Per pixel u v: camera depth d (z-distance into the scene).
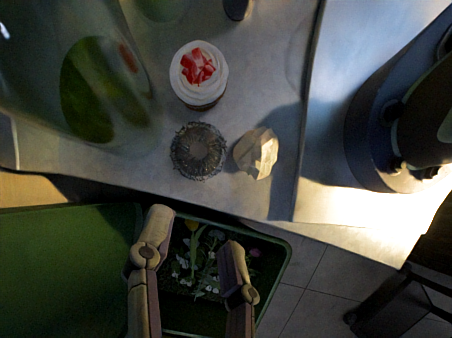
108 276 0.457
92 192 0.390
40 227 0.225
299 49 0.183
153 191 0.254
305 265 1.304
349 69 0.182
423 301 1.278
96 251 0.377
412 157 0.174
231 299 0.099
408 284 1.185
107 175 0.240
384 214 0.263
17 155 0.165
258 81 0.198
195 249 0.711
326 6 0.162
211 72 0.160
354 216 0.264
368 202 0.255
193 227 0.700
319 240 0.295
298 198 0.251
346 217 0.265
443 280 1.433
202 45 0.153
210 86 0.165
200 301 0.932
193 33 0.175
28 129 0.167
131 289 0.064
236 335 0.082
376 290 1.435
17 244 0.197
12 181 0.193
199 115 0.215
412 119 0.155
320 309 1.486
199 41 0.150
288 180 0.253
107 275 0.451
